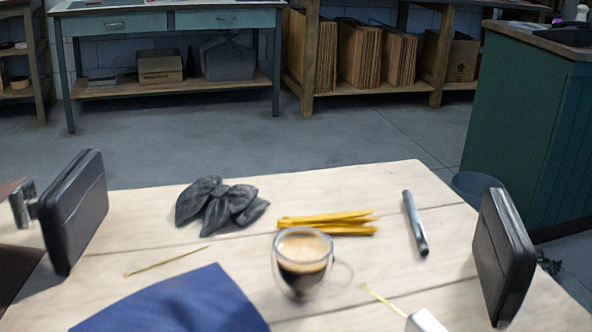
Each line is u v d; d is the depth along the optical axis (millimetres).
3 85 2876
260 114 3297
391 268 527
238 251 540
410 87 3537
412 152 2863
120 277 482
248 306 457
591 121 1787
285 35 3661
